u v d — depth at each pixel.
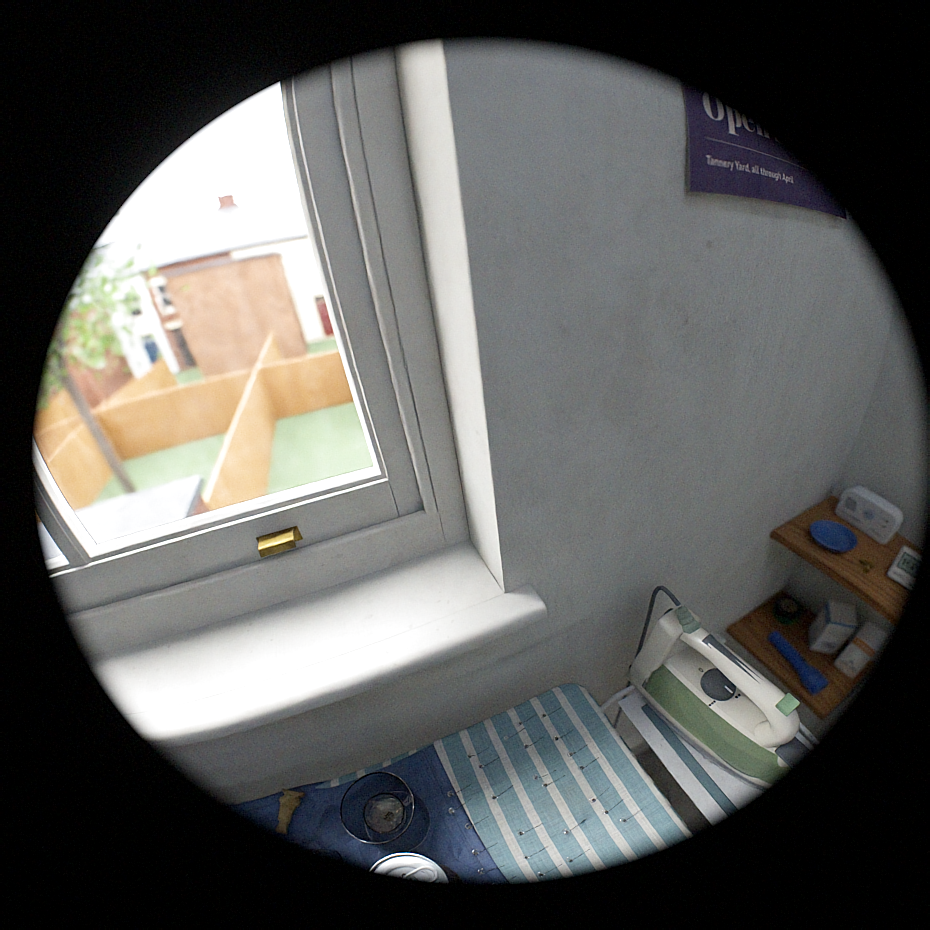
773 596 0.914
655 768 1.074
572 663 0.617
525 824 0.387
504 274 0.273
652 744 0.464
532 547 0.431
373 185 0.300
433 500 0.484
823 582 0.811
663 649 0.480
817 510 0.714
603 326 0.326
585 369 0.341
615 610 0.582
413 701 0.494
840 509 0.682
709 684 0.443
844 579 0.568
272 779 0.475
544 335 0.309
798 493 0.664
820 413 0.559
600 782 0.420
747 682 0.387
